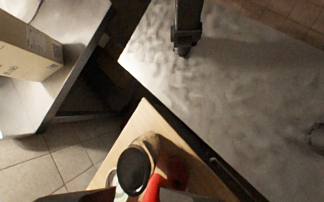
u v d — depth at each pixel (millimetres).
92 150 619
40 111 454
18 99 493
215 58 327
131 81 1102
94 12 450
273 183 252
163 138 320
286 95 269
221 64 320
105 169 356
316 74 259
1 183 311
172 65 361
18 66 371
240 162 274
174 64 359
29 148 416
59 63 434
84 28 453
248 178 266
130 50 416
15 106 462
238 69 306
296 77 268
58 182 405
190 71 342
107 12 435
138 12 1493
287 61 278
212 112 308
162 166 310
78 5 486
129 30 1492
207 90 320
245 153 274
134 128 349
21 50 331
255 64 296
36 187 355
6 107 434
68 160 487
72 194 62
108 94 1157
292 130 256
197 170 284
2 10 313
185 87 339
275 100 273
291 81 270
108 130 871
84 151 578
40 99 465
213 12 349
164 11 399
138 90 1322
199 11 175
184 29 214
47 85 465
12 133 388
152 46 392
